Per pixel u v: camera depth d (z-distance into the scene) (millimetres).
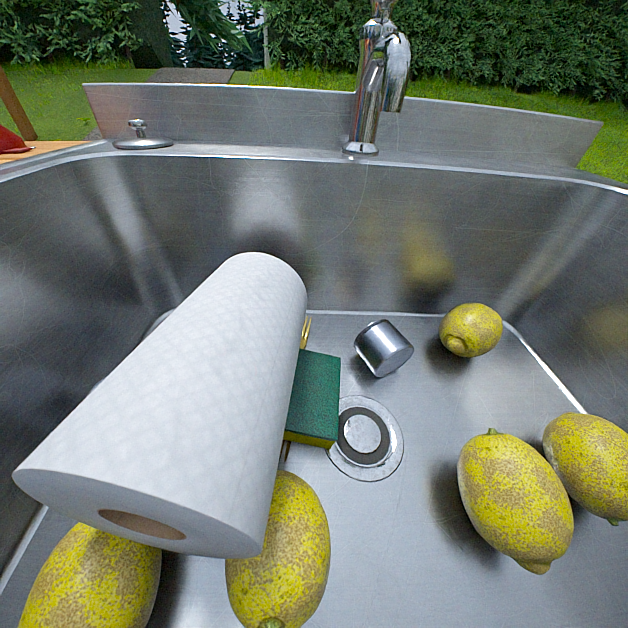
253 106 289
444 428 261
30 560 167
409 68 175
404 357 295
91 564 126
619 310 252
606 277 266
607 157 2319
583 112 3055
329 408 242
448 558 181
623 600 157
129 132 305
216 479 94
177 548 137
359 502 209
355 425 258
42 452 89
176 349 133
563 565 176
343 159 260
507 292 373
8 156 236
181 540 120
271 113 295
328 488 216
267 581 119
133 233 297
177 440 95
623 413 241
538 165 326
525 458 171
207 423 106
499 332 297
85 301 245
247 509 100
